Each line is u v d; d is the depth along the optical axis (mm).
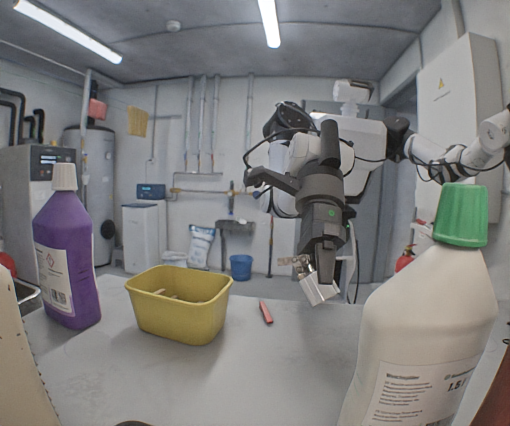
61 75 2490
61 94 2670
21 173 1865
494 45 818
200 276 482
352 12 1508
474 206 152
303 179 447
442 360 148
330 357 359
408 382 154
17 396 122
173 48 2174
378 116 2647
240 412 253
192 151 3106
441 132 1186
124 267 2920
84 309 370
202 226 3180
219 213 3133
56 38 1662
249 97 2825
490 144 430
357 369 195
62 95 2690
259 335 419
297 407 262
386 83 2480
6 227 1969
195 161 3113
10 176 1896
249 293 2561
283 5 1517
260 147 2989
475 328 143
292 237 3039
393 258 2975
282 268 3092
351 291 2641
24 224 1912
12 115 1915
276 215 711
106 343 347
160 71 2729
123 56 2247
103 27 1659
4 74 1795
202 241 3080
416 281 167
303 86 2850
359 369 191
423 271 169
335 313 498
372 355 169
